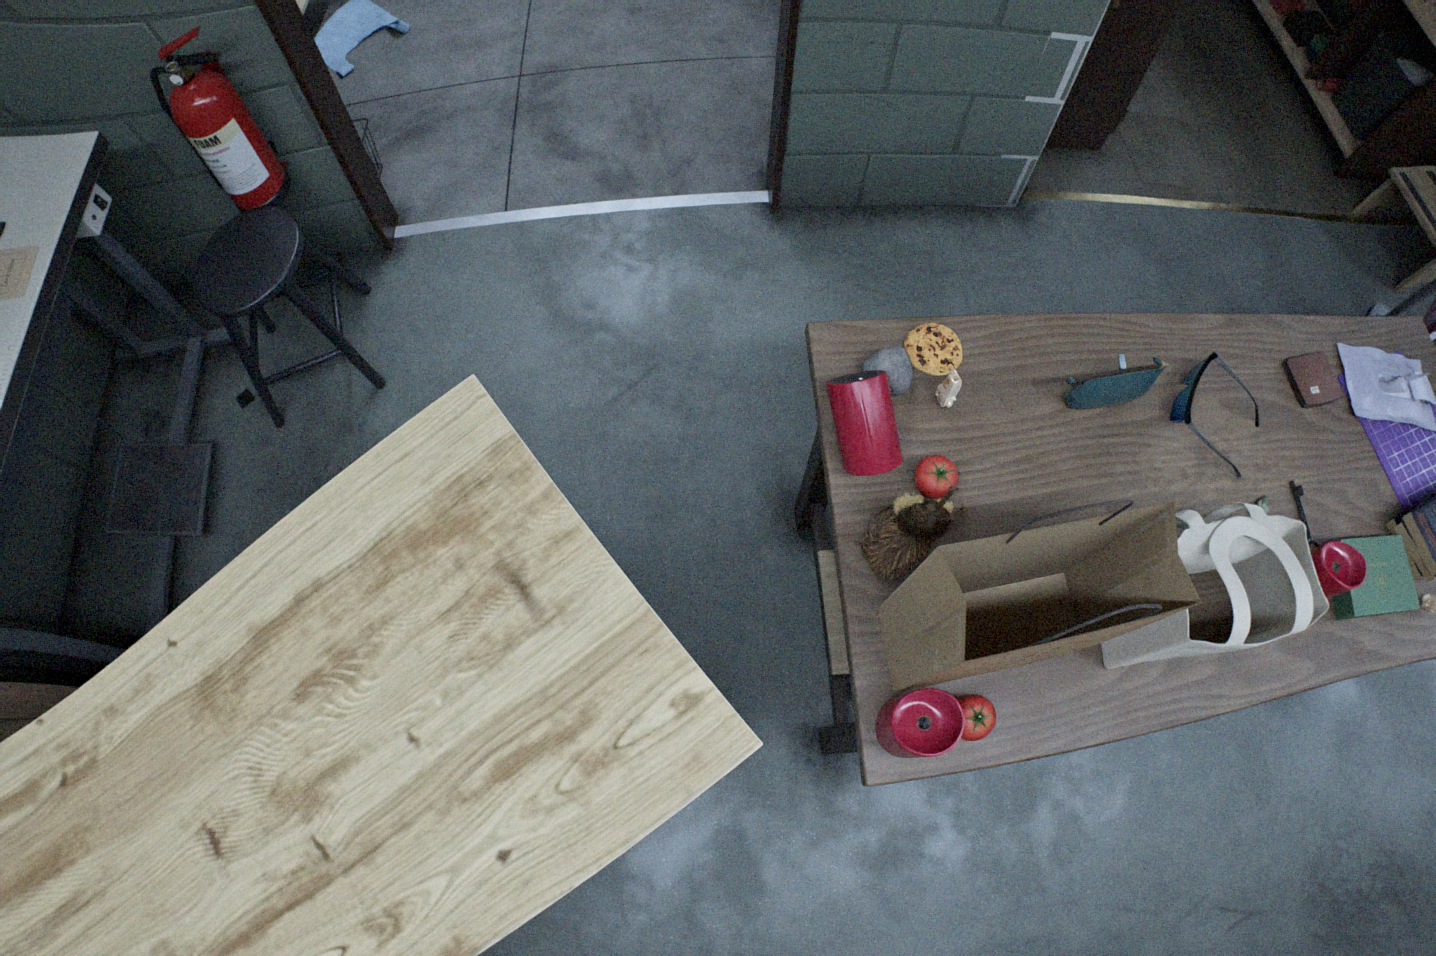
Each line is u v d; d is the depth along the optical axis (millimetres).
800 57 1654
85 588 1721
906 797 1657
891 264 2129
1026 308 2100
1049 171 2287
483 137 2256
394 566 892
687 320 2045
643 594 1799
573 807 809
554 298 2057
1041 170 2286
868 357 1129
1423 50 2266
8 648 1187
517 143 2247
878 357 1120
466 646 865
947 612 795
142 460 1701
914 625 901
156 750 791
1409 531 1052
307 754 808
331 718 825
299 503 1837
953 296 2102
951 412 1140
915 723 897
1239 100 2514
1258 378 1189
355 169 1804
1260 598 982
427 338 2007
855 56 1659
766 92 2345
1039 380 1165
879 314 2072
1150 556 812
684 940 1531
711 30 2449
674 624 1778
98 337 1898
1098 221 2227
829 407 1136
